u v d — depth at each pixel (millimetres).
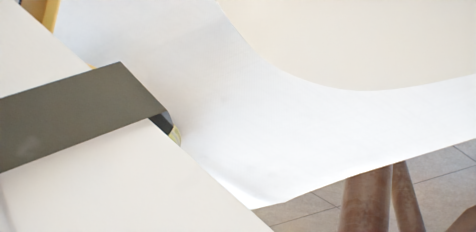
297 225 2314
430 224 2226
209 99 423
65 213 94
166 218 99
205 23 382
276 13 312
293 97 413
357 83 338
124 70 109
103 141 102
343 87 337
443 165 2016
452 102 401
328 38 325
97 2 379
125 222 97
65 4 382
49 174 97
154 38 393
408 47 334
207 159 463
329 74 333
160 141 106
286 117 426
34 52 106
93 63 412
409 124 418
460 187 2078
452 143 428
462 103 401
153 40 395
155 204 100
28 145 95
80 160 99
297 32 319
